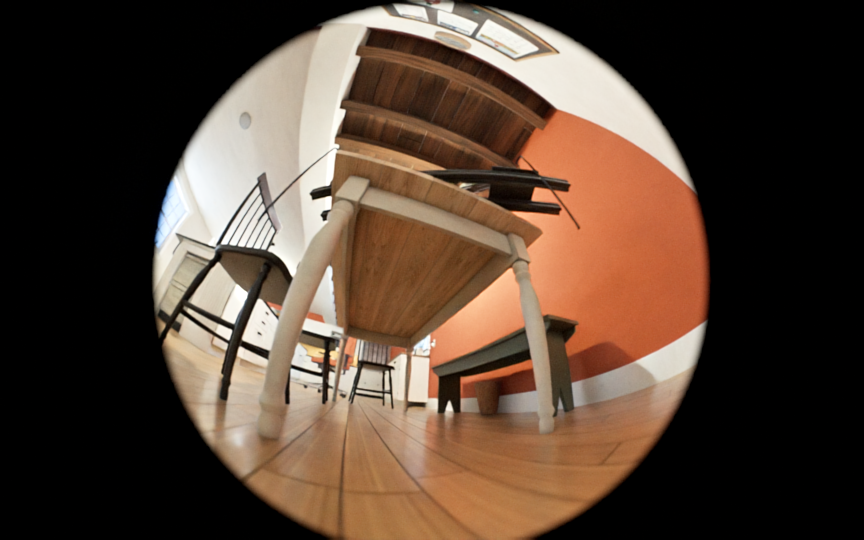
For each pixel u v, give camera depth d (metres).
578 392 0.721
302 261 0.355
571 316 0.947
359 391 4.938
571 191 1.078
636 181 0.573
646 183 0.510
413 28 0.594
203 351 0.762
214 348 0.960
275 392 0.216
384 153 1.767
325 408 0.749
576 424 0.348
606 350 0.669
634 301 0.583
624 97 0.261
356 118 1.528
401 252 0.882
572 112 0.965
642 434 0.104
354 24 0.510
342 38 0.617
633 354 0.518
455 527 0.065
